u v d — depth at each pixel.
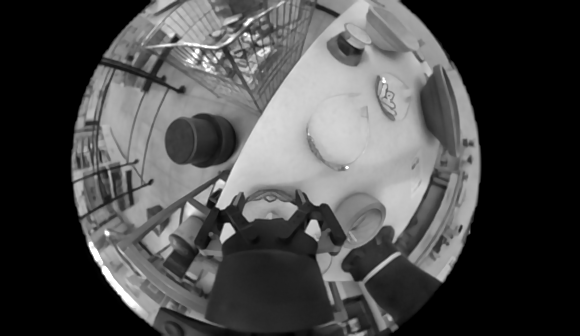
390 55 0.126
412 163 0.181
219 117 0.785
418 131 0.165
